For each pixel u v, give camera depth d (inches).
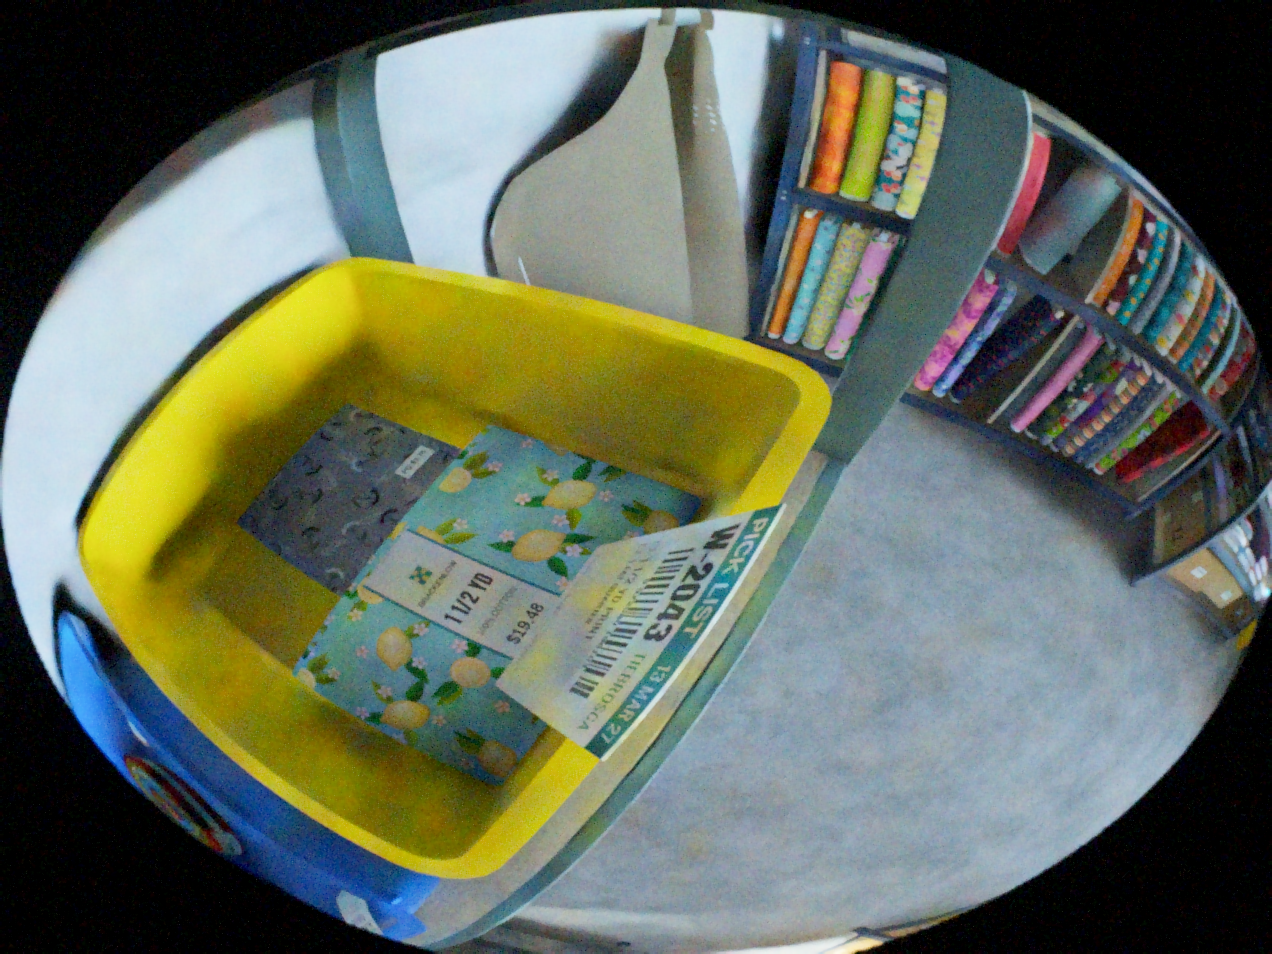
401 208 14.76
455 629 10.73
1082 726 41.17
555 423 14.19
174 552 10.83
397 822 5.96
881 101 25.95
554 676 8.09
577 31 10.30
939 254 7.33
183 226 7.15
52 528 6.73
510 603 11.09
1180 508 46.86
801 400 9.19
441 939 5.10
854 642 50.01
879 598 52.48
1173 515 48.50
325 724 9.09
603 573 10.14
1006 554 54.92
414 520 12.16
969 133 4.29
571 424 13.92
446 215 17.03
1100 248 29.87
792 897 32.09
